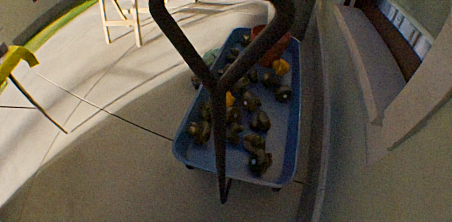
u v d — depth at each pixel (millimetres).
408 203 162
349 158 454
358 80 528
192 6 2087
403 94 241
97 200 714
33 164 769
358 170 386
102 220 654
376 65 410
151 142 933
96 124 1000
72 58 1560
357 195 345
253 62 128
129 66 1343
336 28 859
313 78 1229
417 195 149
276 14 96
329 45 973
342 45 734
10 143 839
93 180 777
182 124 600
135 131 973
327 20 1078
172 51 1434
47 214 588
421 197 138
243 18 1808
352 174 407
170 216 707
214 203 750
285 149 643
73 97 1161
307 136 947
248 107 711
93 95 1161
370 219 249
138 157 877
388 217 201
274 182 571
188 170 844
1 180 589
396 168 229
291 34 1438
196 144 661
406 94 230
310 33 1658
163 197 759
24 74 1587
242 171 599
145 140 939
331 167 564
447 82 114
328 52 968
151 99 1117
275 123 713
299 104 649
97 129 977
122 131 972
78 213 648
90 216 654
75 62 1492
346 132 524
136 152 894
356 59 476
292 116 693
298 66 802
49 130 960
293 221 686
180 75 1245
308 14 1274
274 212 718
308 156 869
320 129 802
